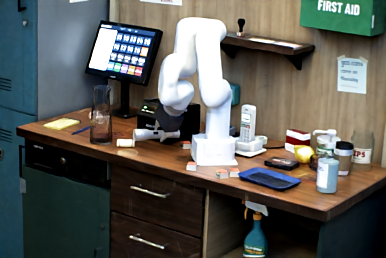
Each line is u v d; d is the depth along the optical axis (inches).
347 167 116.78
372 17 114.17
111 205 126.27
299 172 117.95
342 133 125.31
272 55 129.65
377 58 119.73
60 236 134.07
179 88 118.90
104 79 149.01
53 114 140.76
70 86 142.66
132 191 123.30
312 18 119.28
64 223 132.94
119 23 140.96
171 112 121.30
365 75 121.32
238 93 134.08
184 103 120.18
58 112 141.60
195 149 119.90
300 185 112.94
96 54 142.13
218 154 119.25
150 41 136.78
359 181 115.18
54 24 136.96
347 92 123.53
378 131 121.84
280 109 130.70
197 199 116.68
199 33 112.90
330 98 125.34
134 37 138.63
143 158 121.39
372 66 120.42
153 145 127.35
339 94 124.35
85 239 130.91
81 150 126.53
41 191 134.58
